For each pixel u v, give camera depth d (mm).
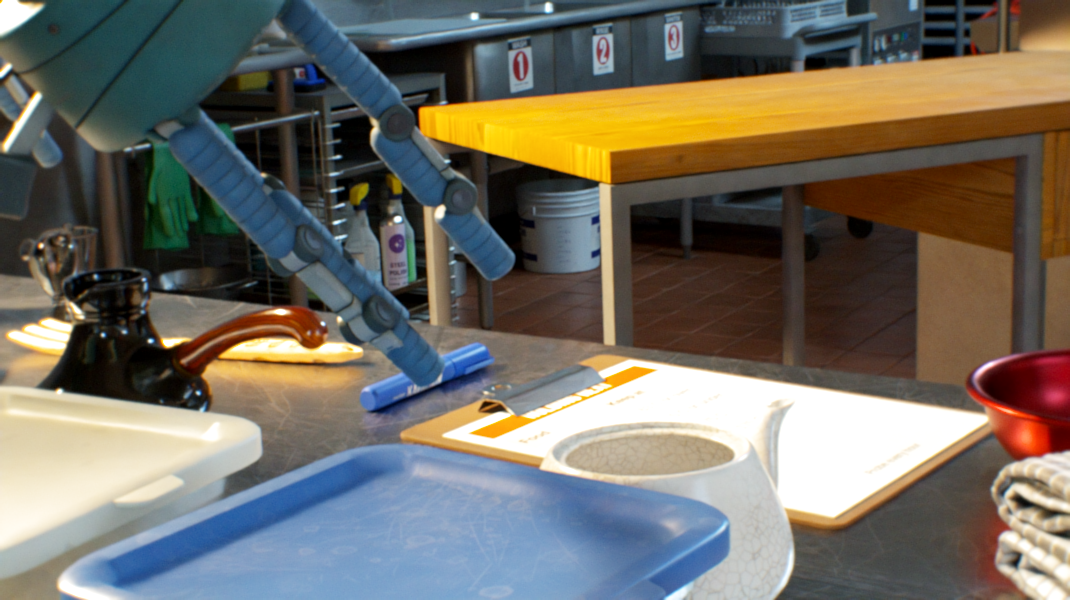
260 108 4578
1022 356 1024
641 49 5474
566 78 5096
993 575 837
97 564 618
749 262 5874
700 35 5870
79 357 1039
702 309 5234
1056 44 3283
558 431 1079
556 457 795
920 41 7478
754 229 6455
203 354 1012
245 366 1285
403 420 1132
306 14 651
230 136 3789
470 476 708
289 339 1361
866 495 942
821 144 1838
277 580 617
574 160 1793
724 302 5310
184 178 3678
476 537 651
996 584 826
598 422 1095
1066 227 2013
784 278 2456
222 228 3858
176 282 4274
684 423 832
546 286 5638
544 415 1115
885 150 1880
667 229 6533
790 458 1009
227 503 676
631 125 1908
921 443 1027
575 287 5603
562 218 5763
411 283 4504
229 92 4310
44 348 1342
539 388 1147
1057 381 1029
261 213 632
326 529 666
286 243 638
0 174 628
